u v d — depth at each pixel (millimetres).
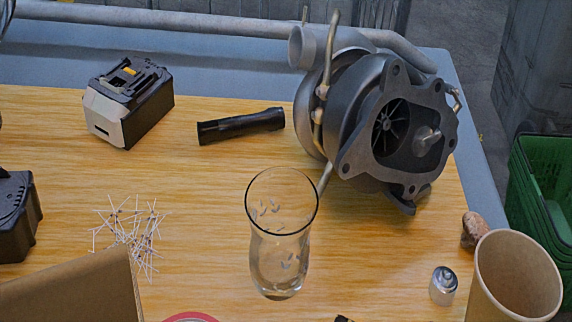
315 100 653
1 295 244
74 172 644
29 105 710
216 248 599
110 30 857
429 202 696
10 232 524
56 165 647
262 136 736
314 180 693
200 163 684
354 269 607
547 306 505
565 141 1841
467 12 3049
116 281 274
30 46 800
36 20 846
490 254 537
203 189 655
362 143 561
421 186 633
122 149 681
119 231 595
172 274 568
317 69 642
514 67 2229
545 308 508
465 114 843
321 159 692
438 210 689
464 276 623
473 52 2757
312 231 635
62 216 598
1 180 559
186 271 573
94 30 851
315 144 648
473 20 2994
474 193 723
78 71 776
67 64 784
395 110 615
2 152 648
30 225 553
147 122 699
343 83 592
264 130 734
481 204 711
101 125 665
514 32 2230
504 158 2214
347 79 591
